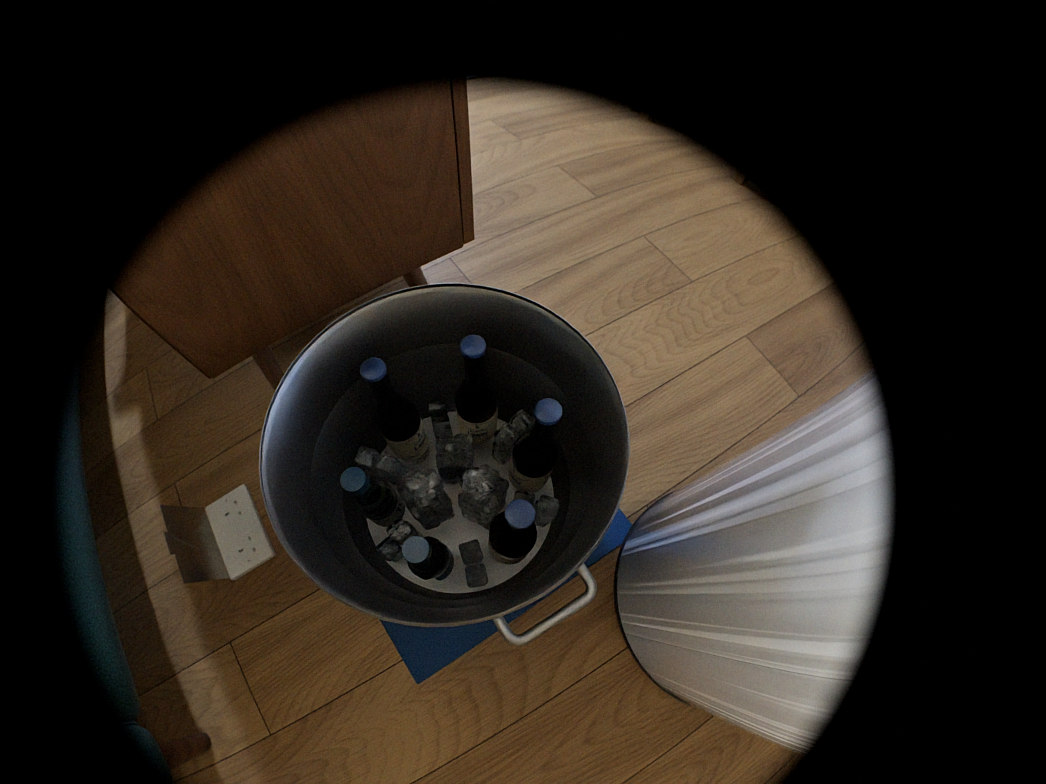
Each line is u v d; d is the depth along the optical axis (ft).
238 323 1.336
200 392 2.239
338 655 1.777
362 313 1.319
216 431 2.152
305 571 1.058
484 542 1.841
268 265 1.211
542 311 1.278
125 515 2.030
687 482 1.942
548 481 1.914
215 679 1.758
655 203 2.557
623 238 2.448
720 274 2.338
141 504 2.044
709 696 1.131
